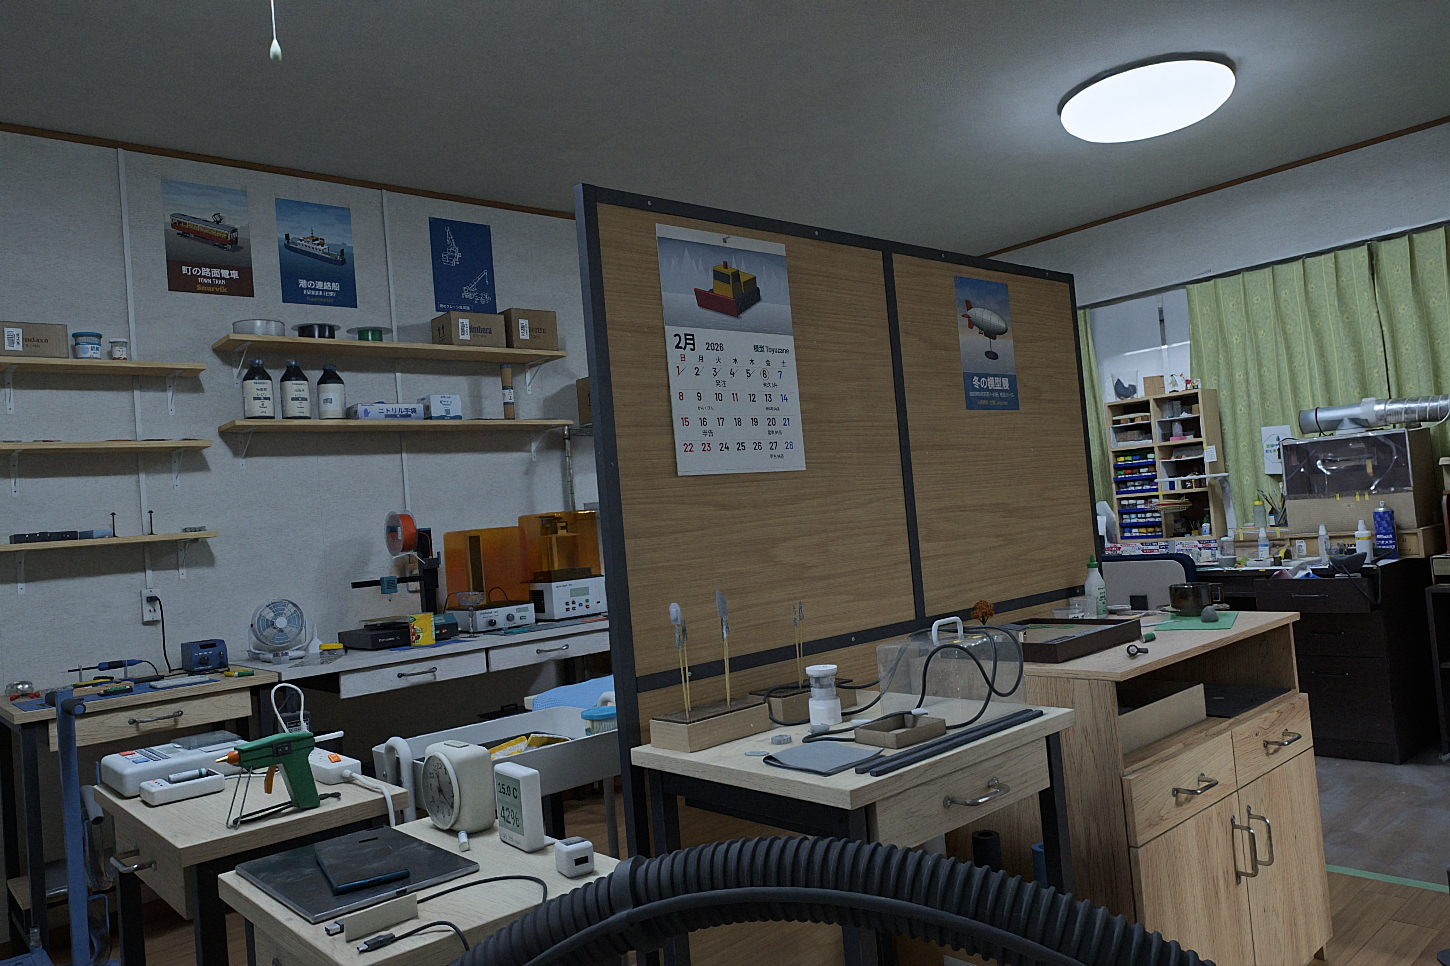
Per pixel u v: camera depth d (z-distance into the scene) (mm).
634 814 1557
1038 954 333
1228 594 3940
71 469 3025
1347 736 3650
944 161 4029
